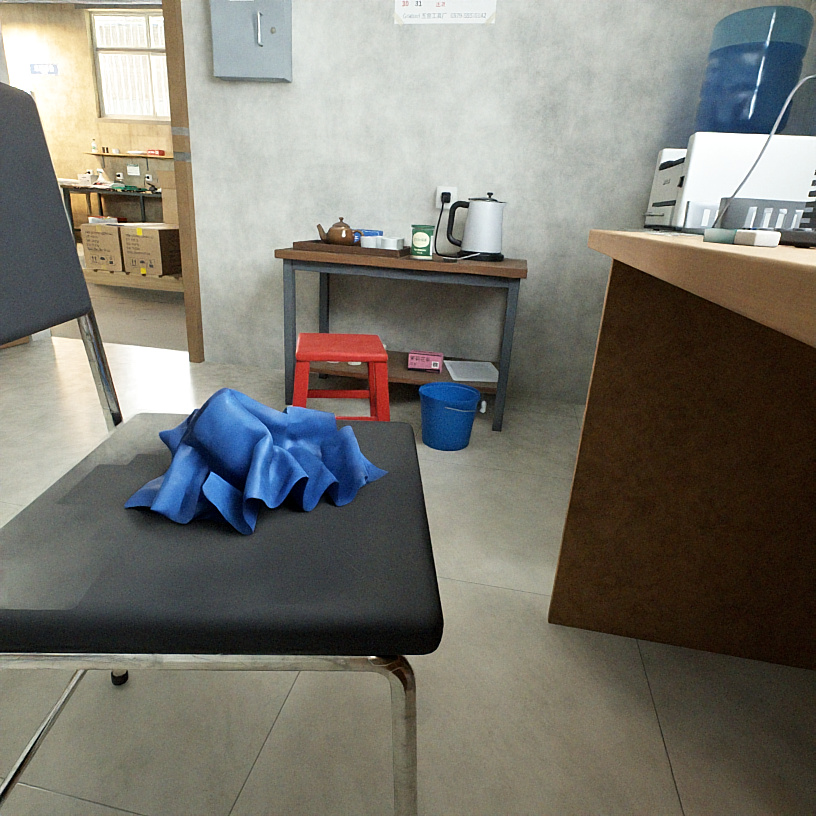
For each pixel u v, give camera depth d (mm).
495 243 2052
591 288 2281
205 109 2346
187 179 2414
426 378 2121
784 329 220
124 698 883
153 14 7871
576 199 2185
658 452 953
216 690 908
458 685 947
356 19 2130
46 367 2481
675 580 1024
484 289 2365
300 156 2333
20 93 587
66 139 8609
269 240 2476
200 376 2495
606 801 773
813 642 1012
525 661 1008
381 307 2476
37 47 8238
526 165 2180
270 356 2658
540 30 2028
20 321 551
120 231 4668
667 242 413
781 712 935
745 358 878
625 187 2139
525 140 2153
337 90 2224
